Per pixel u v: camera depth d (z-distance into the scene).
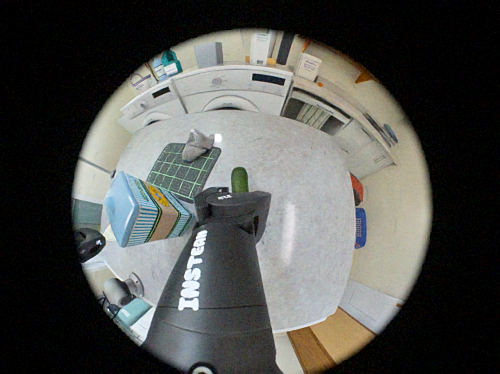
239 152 0.291
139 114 0.270
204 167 0.270
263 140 0.308
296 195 0.278
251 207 0.097
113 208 0.055
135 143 0.279
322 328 0.408
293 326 0.192
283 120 0.346
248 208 0.094
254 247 0.071
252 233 0.084
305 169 0.299
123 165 0.250
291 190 0.280
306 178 0.292
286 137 0.321
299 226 0.262
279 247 0.248
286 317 0.202
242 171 0.220
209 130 0.304
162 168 0.260
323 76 0.292
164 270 0.205
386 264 0.419
